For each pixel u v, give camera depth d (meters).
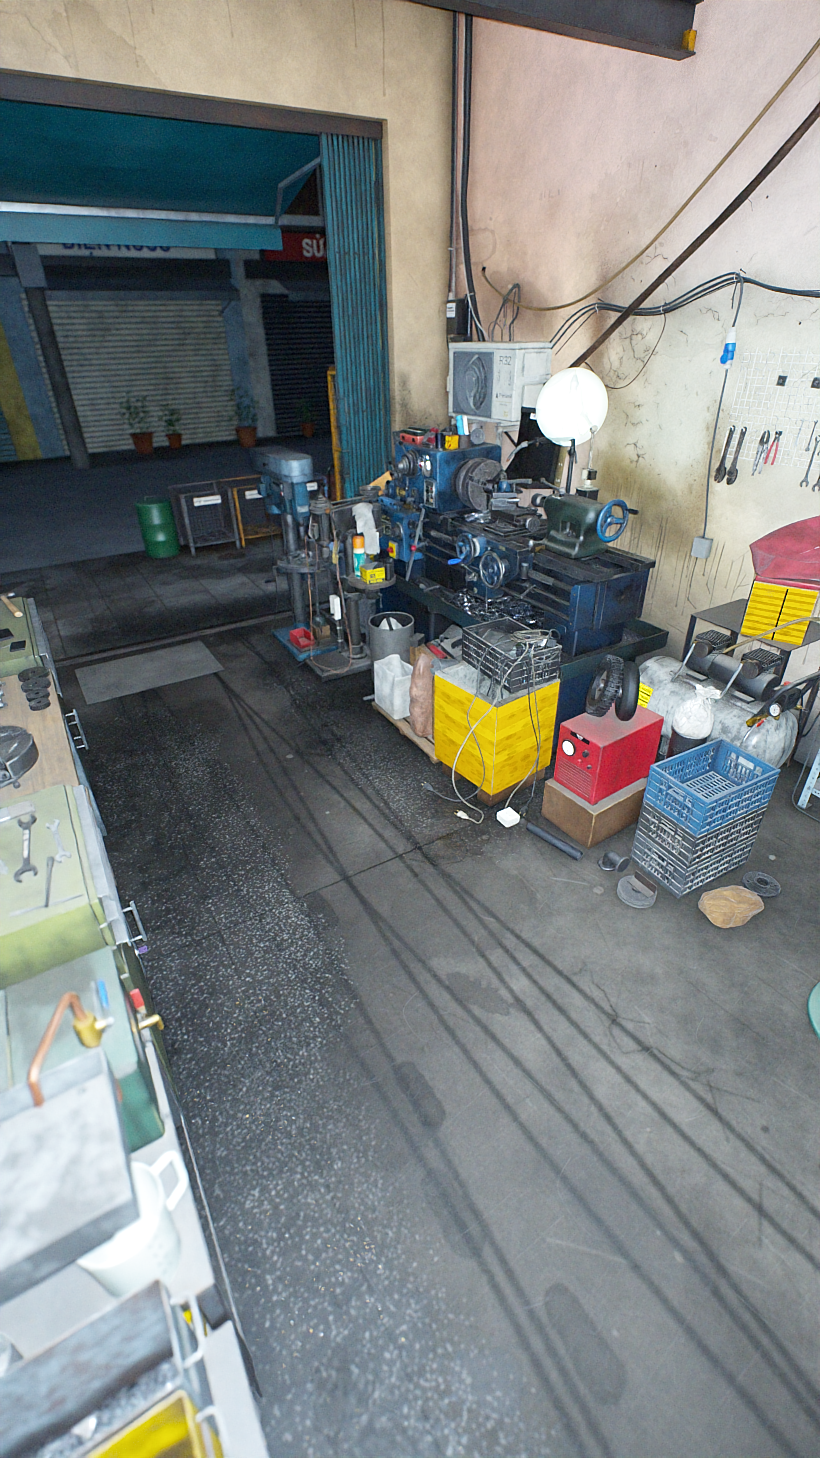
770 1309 1.403
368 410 4.534
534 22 2.306
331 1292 1.445
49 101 3.104
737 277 2.714
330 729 3.499
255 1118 1.770
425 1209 1.578
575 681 3.003
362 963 2.197
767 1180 1.614
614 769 2.546
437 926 2.326
